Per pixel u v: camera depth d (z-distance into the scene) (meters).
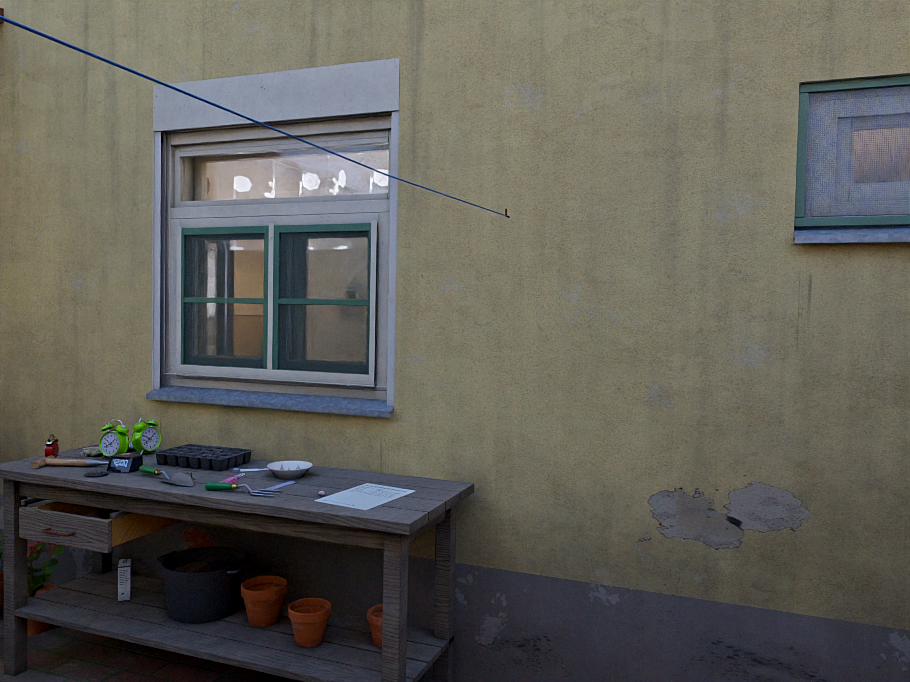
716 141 2.414
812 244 2.321
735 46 2.385
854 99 2.314
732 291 2.409
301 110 2.965
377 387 2.936
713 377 2.437
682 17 2.441
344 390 2.989
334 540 2.344
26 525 2.748
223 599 2.780
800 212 2.346
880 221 2.268
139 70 3.255
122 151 3.301
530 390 2.660
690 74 2.437
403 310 2.831
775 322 2.365
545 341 2.635
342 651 2.548
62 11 3.405
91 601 2.934
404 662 2.292
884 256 2.252
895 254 2.241
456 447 2.768
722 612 2.447
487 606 2.741
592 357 2.577
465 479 2.759
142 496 2.531
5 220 3.571
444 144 2.752
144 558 3.320
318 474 2.799
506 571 2.711
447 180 2.752
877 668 2.288
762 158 2.366
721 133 2.408
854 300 2.284
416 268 2.807
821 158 2.328
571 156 2.584
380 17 2.832
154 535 3.296
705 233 2.433
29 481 2.720
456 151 2.736
